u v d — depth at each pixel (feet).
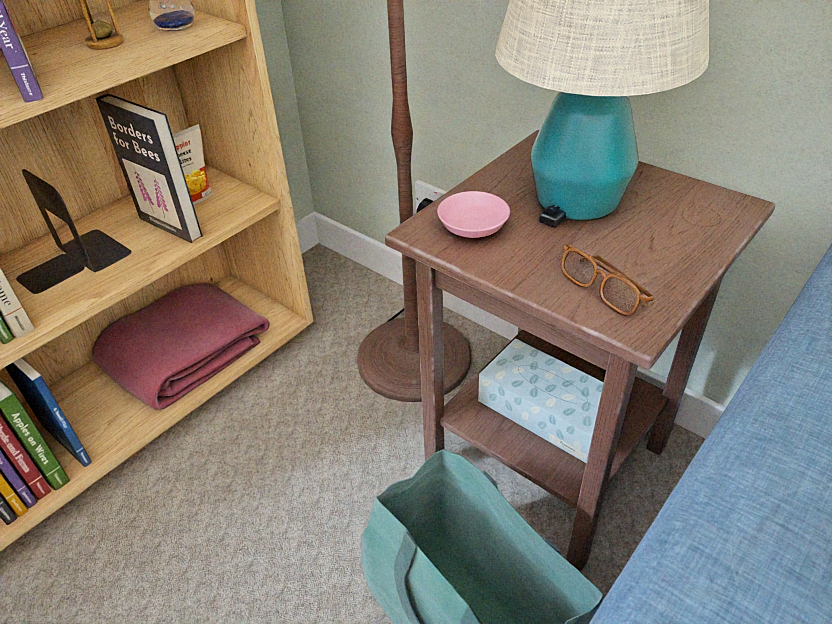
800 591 1.621
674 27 2.408
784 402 2.040
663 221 3.102
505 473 4.283
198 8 3.827
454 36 4.075
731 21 3.056
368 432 4.566
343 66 4.839
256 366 5.071
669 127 3.505
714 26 3.112
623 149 2.905
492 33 3.892
